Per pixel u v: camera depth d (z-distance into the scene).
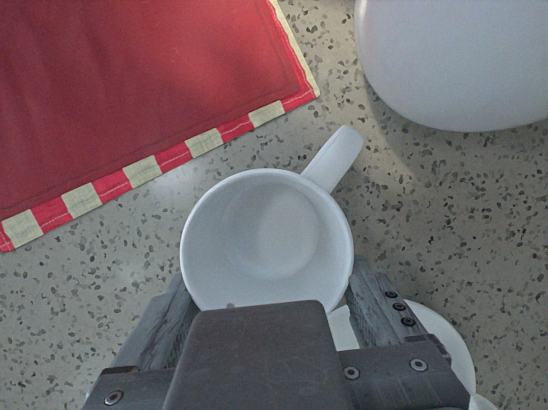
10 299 0.238
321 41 0.231
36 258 0.236
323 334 0.064
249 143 0.235
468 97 0.137
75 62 0.224
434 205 0.242
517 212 0.245
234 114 0.230
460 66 0.125
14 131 0.226
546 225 0.246
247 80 0.228
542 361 0.254
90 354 0.243
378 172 0.239
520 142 0.240
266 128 0.234
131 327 0.242
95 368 0.244
